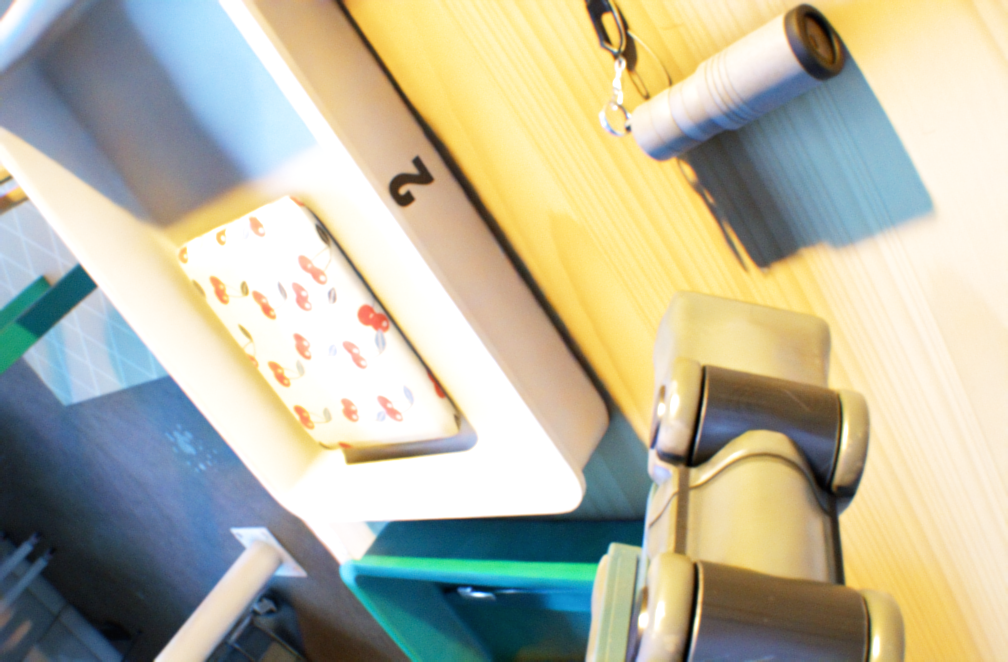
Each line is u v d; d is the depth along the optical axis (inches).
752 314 5.39
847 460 4.32
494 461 18.14
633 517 18.55
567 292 15.56
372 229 16.67
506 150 14.29
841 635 3.37
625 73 12.45
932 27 10.03
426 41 13.70
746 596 3.46
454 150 14.80
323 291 17.58
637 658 3.53
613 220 14.15
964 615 15.70
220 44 15.56
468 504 17.63
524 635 23.64
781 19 10.32
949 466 13.85
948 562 15.11
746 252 13.32
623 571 6.75
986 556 14.59
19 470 150.03
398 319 17.93
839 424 4.38
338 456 22.16
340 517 20.59
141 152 18.63
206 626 105.94
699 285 14.12
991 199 10.94
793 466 4.17
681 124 11.56
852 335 13.29
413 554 21.33
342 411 19.88
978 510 14.09
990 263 11.48
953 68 10.20
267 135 16.45
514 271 15.56
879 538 15.57
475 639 24.90
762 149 12.16
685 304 5.43
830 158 11.74
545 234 15.00
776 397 4.44
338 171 16.15
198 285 19.66
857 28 10.50
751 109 10.96
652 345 15.38
